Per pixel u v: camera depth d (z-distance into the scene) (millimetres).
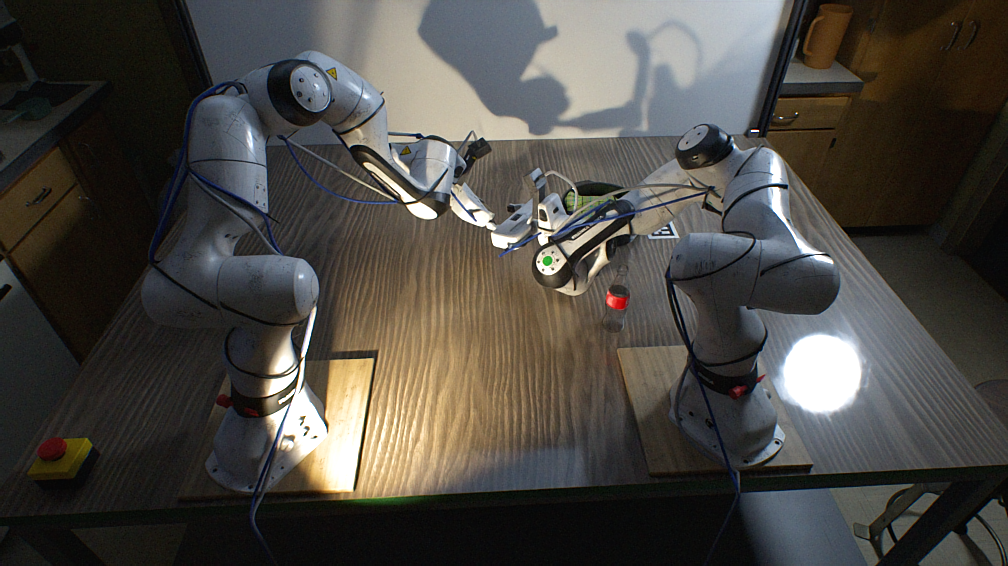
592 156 1934
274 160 1906
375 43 1785
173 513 1008
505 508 1663
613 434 1113
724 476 1047
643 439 1090
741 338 973
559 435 1111
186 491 1007
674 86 1930
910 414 1151
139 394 1181
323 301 1393
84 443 1033
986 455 1081
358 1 1705
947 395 1187
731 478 1044
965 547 1815
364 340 1297
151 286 853
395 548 1576
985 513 1900
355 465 1046
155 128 2893
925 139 2621
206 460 1044
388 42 1785
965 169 2820
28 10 2515
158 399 1171
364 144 1109
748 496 1694
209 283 852
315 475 1031
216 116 863
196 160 860
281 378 988
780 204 979
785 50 1843
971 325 2556
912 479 1103
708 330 993
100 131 2238
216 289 851
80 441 1035
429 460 1069
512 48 1819
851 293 1422
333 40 1772
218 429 1022
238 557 1556
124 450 1082
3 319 1741
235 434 998
